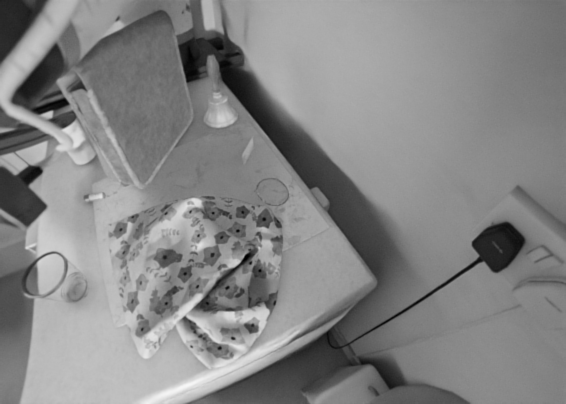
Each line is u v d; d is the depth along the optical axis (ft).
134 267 1.201
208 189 1.577
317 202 1.560
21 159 2.716
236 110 2.005
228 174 1.647
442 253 1.255
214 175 1.641
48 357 0.986
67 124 1.460
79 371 0.961
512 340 0.978
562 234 0.643
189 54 2.264
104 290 1.197
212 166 1.684
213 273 1.173
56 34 0.295
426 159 1.136
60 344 1.019
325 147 1.916
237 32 2.398
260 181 1.607
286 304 1.216
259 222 1.381
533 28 0.574
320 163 2.085
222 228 1.351
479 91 0.762
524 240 0.725
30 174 0.477
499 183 0.830
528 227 0.707
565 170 0.625
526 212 0.699
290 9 1.498
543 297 0.671
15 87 0.326
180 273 1.229
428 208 1.244
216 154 1.746
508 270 0.824
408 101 1.084
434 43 0.827
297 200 1.545
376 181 1.550
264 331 1.140
